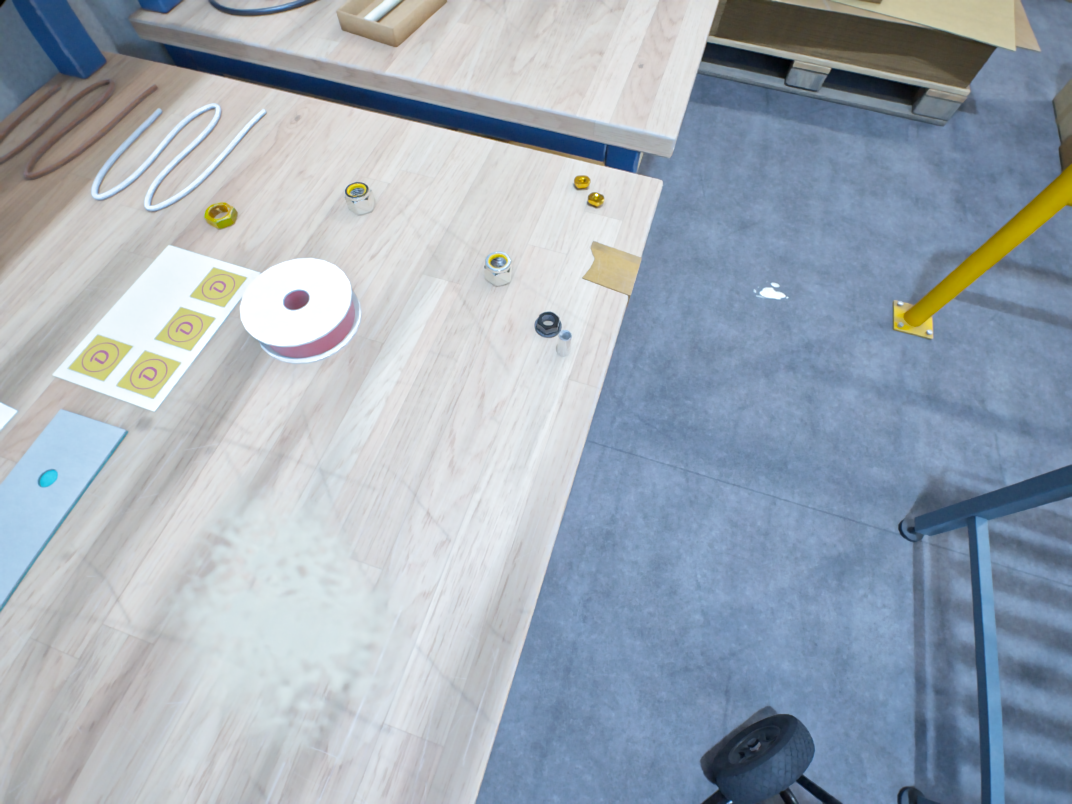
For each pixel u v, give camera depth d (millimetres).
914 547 1252
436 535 350
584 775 1025
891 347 1522
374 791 285
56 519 344
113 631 317
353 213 484
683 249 1674
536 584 338
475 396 400
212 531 347
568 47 620
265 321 392
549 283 452
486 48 614
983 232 1751
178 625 320
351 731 297
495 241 473
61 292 434
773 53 1977
